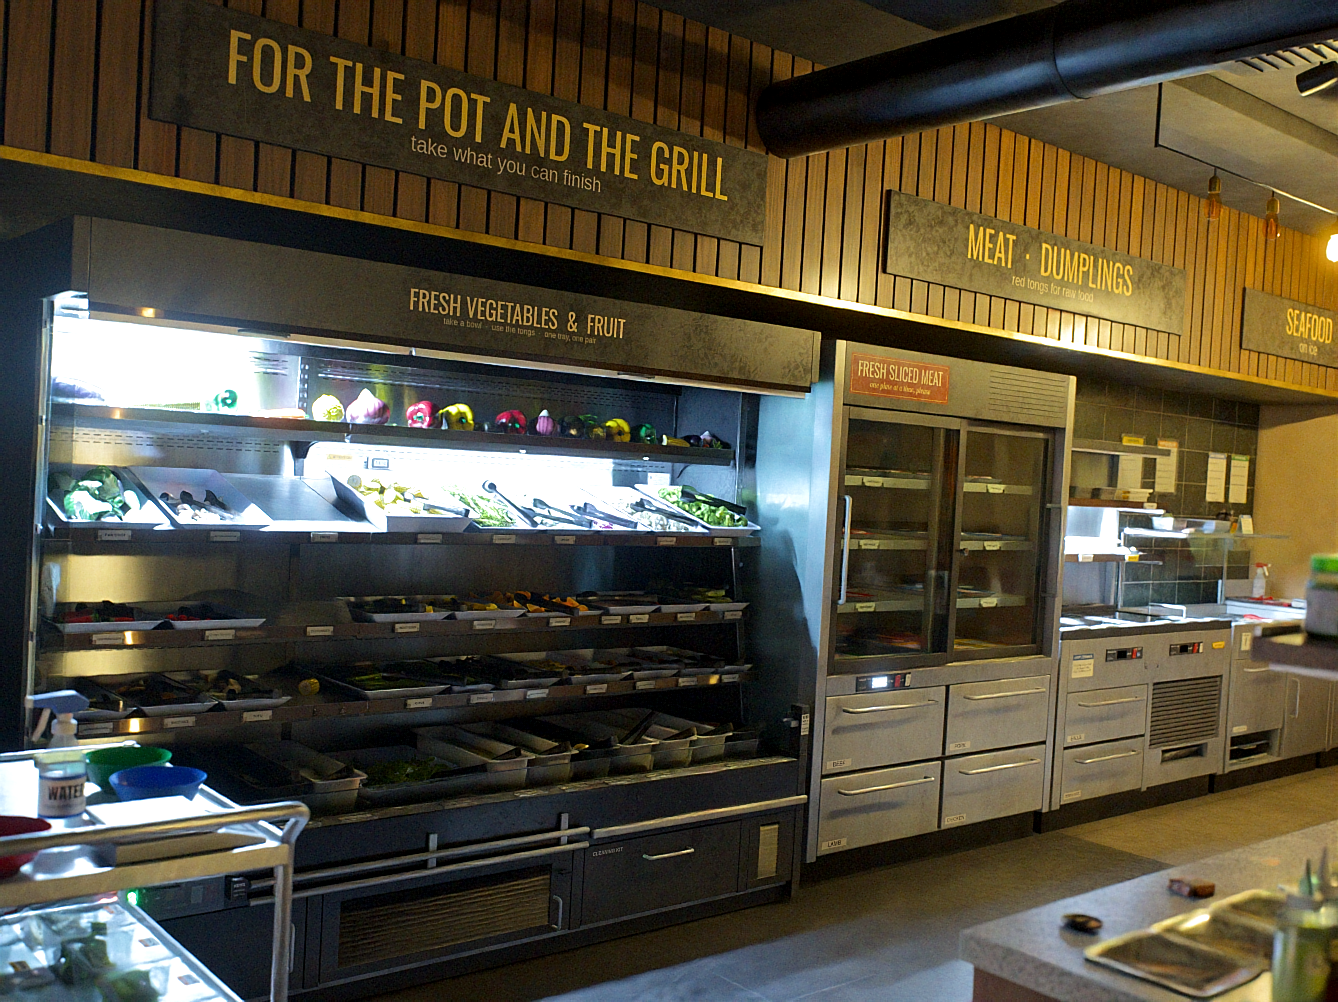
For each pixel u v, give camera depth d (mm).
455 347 3668
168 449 3891
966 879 4993
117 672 3832
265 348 4042
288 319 3358
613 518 4388
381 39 3621
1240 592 8070
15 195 3486
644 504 4577
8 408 3432
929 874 5031
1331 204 6451
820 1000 3757
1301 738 7156
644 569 5082
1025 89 3742
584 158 4054
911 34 4351
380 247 4027
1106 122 5251
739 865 4431
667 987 3790
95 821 2059
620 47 4142
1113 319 5983
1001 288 5435
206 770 3764
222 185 3361
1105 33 3489
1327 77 4092
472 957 3803
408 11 3666
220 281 3240
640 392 5022
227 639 3551
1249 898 1973
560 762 4084
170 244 3157
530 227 3964
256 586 4088
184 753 3971
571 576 4861
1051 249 5646
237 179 3385
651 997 3712
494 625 4092
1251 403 8378
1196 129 4961
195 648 3975
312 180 3515
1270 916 1977
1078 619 6416
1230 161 5745
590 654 4852
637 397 5014
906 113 4073
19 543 3308
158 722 3372
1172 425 7774
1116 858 5394
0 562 3454
